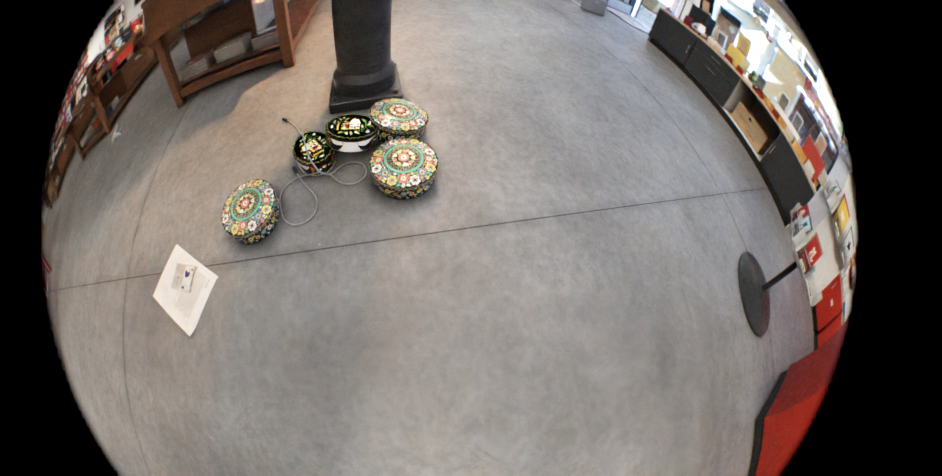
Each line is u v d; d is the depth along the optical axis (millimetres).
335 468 494
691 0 1830
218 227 750
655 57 2130
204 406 484
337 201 841
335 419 560
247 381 559
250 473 423
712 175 1213
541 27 1770
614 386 651
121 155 856
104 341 406
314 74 1169
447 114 1073
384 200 858
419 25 1519
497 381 649
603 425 595
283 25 981
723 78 1617
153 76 1355
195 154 886
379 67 950
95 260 539
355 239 789
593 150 1083
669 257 878
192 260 681
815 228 350
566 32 1817
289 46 1100
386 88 1035
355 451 527
